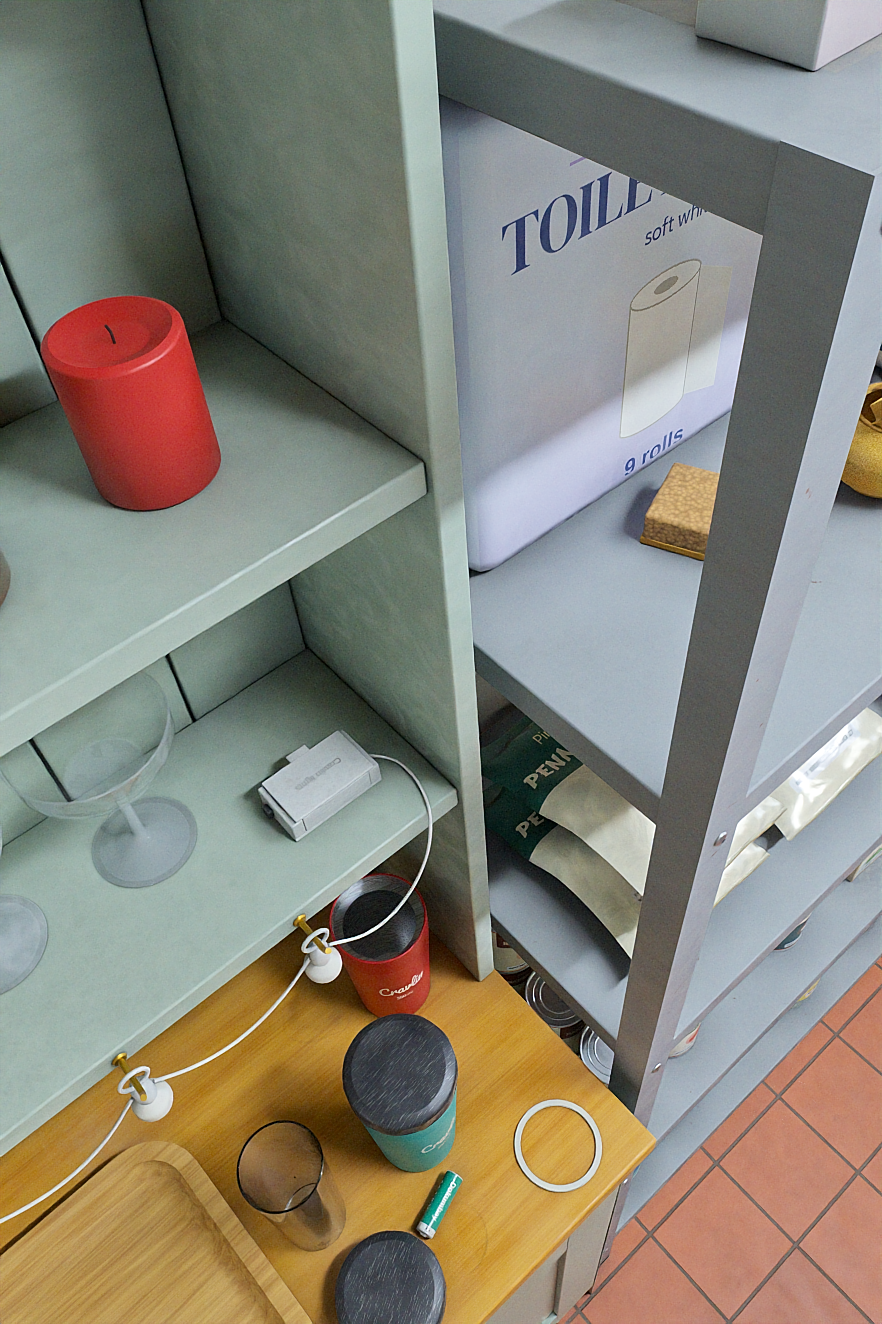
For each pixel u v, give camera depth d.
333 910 0.854
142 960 0.641
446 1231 0.825
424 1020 0.774
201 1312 0.797
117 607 0.442
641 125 0.343
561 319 0.585
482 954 0.911
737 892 0.958
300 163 0.432
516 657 0.657
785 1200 1.587
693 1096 1.212
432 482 0.495
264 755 0.732
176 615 0.439
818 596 0.673
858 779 1.025
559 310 0.580
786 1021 1.637
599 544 0.715
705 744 0.513
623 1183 1.169
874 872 1.374
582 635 0.665
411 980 0.872
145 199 0.509
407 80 0.358
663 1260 1.548
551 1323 1.375
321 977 0.678
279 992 0.957
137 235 0.517
